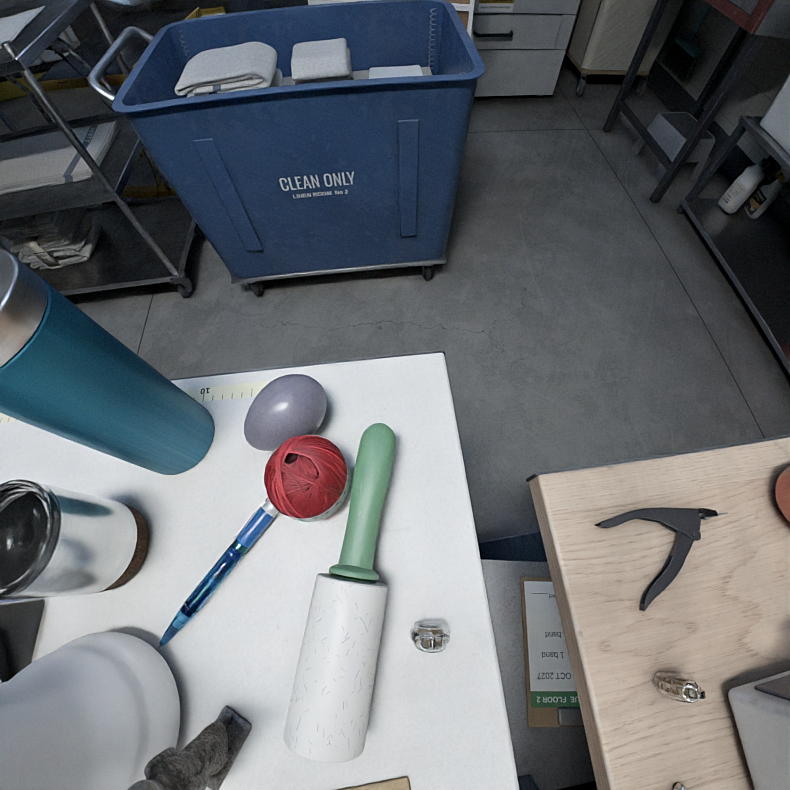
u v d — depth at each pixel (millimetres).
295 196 1097
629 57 2126
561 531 335
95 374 199
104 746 177
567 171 1938
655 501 346
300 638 264
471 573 284
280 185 1055
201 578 281
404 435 335
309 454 261
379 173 1061
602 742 263
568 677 795
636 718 269
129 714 197
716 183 1926
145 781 143
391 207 1180
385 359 371
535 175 1917
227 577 282
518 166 1951
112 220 1533
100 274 1389
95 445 232
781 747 212
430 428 338
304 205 1131
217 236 1194
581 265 1625
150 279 1376
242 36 1107
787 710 212
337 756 195
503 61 2058
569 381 1363
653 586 304
